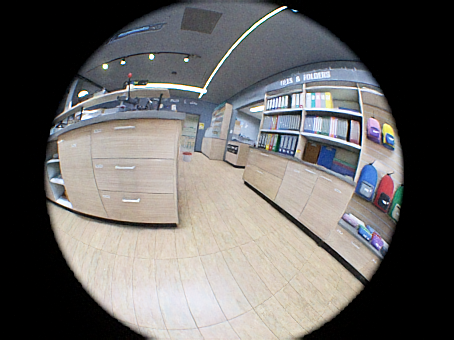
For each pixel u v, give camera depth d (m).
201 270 0.470
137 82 1.487
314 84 0.669
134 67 0.964
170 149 0.511
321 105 0.712
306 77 0.692
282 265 0.520
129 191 0.473
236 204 1.347
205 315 0.169
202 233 0.793
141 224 0.636
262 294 0.311
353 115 0.339
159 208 0.604
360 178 0.419
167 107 3.860
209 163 3.360
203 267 0.496
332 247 0.466
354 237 0.265
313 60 0.503
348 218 0.443
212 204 1.251
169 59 1.189
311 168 0.855
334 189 0.597
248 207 1.319
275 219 1.122
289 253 0.628
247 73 1.837
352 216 0.468
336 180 0.582
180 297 0.250
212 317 0.162
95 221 0.367
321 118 0.778
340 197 0.525
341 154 0.717
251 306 0.236
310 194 0.854
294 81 0.906
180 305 0.199
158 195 0.572
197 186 1.641
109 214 0.424
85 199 0.270
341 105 0.523
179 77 2.194
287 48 0.562
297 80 0.851
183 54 1.111
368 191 0.287
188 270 0.447
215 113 4.620
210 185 1.773
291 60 0.832
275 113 1.524
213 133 4.765
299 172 1.000
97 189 0.336
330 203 0.621
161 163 0.517
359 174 0.467
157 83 2.325
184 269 0.445
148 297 0.164
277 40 0.464
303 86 0.816
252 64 1.409
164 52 0.864
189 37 0.590
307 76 0.668
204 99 4.324
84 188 0.258
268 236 0.847
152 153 0.474
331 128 0.683
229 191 1.685
